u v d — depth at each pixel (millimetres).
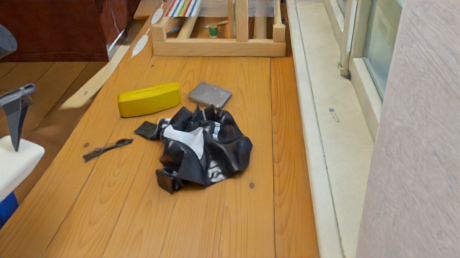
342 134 735
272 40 1148
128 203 712
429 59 255
